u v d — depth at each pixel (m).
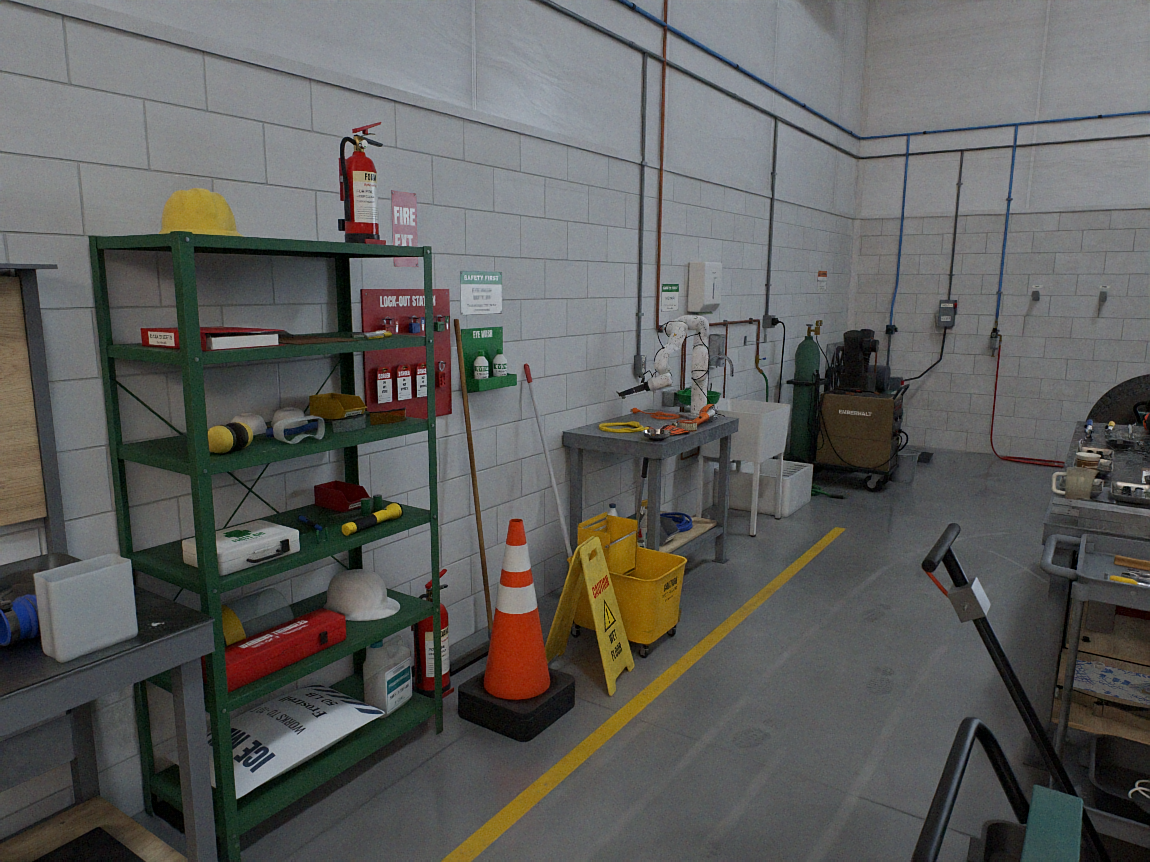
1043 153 7.605
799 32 6.711
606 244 4.565
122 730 2.517
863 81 8.369
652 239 5.004
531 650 3.098
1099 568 2.485
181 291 2.039
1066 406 7.803
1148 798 2.467
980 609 1.749
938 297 8.302
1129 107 7.190
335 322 3.035
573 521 4.434
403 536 3.461
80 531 2.348
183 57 2.448
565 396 4.385
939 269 8.257
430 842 2.466
